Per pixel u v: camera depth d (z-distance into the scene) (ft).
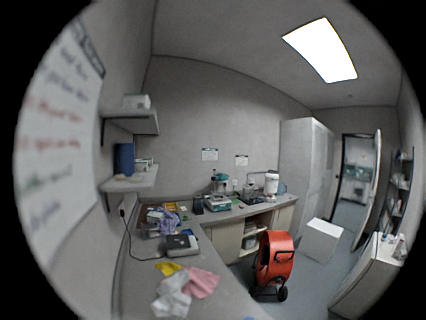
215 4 1.461
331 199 7.224
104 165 1.562
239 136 5.744
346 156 11.943
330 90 4.729
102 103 1.224
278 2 1.034
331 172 7.028
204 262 1.961
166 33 2.489
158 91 4.004
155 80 3.860
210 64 4.674
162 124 4.286
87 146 0.971
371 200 3.021
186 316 0.791
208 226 3.710
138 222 2.936
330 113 7.026
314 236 4.479
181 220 3.461
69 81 0.355
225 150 5.524
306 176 5.422
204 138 5.058
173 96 4.289
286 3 0.971
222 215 3.966
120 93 1.855
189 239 2.375
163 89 4.071
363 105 4.221
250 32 2.584
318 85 4.769
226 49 3.656
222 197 4.250
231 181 5.845
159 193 4.531
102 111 1.195
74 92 0.497
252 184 5.322
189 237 2.445
